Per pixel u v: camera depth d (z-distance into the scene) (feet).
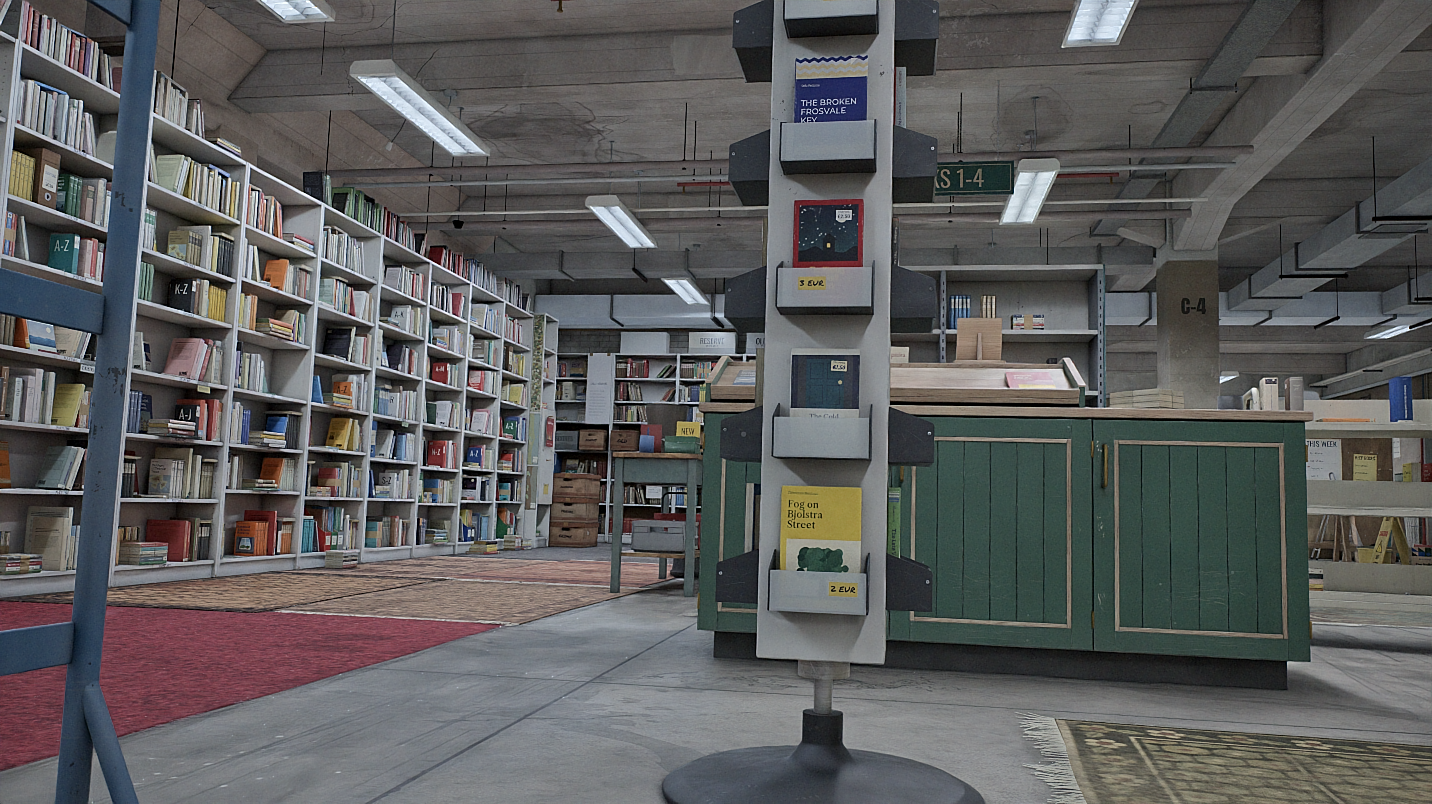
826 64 5.821
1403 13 16.433
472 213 28.442
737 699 8.705
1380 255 36.015
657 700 8.550
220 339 19.421
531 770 6.218
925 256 31.336
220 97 21.957
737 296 5.978
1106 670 10.375
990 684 9.874
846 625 5.605
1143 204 28.908
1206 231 27.666
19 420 14.871
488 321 31.647
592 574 22.841
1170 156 22.305
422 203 30.699
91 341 16.280
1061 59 19.233
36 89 15.038
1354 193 27.998
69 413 15.824
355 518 24.234
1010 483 10.494
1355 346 54.513
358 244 24.140
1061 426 10.449
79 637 2.887
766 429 5.786
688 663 10.589
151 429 17.699
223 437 19.207
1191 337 28.246
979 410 10.583
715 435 11.042
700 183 26.372
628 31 20.687
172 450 18.432
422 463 27.403
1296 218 28.342
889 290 5.751
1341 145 25.685
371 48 21.699
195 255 18.592
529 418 34.857
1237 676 10.165
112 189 3.016
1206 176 25.442
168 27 19.835
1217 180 24.777
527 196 32.069
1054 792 6.051
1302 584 9.927
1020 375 11.088
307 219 22.294
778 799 5.331
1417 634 15.704
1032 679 10.253
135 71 3.045
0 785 5.568
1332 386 58.589
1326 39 18.305
